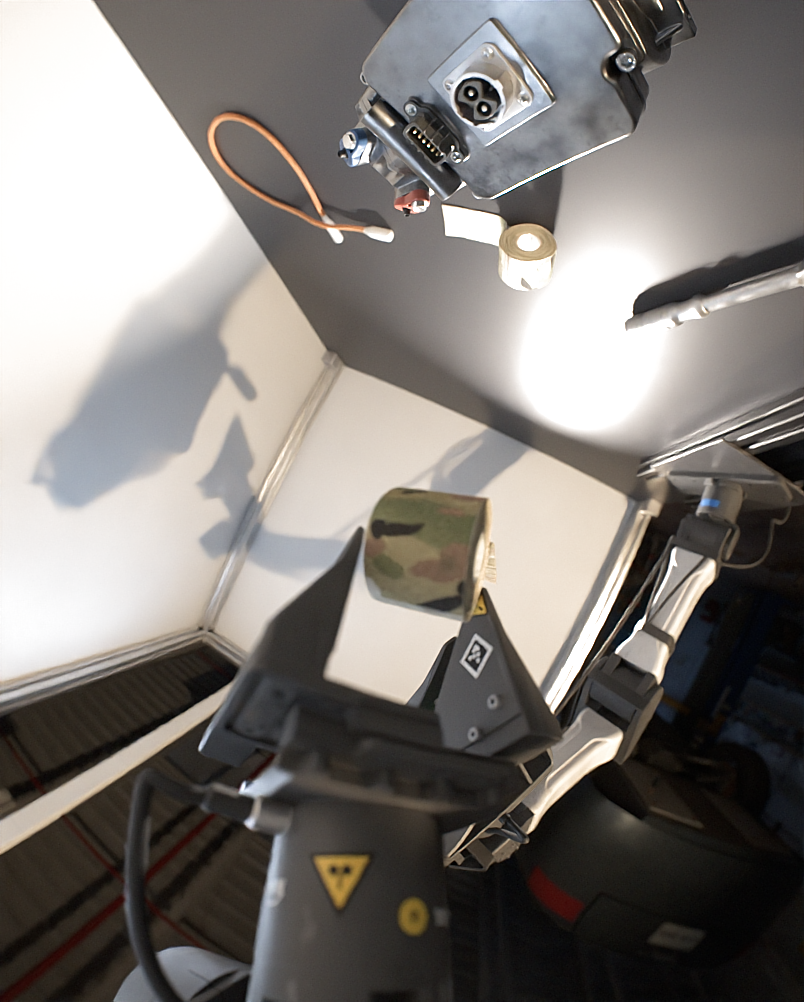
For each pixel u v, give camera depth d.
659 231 0.240
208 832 2.898
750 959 1.992
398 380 0.971
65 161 0.238
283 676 0.084
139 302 0.431
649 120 0.159
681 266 0.258
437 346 0.680
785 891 0.872
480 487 0.969
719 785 1.804
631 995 2.053
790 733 3.472
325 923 0.060
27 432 0.361
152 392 0.535
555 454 0.914
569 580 0.911
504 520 0.951
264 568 1.031
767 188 0.150
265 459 0.977
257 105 0.269
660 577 0.444
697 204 0.196
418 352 0.745
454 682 0.160
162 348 0.511
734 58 0.093
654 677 0.375
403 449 1.009
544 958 2.558
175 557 0.786
